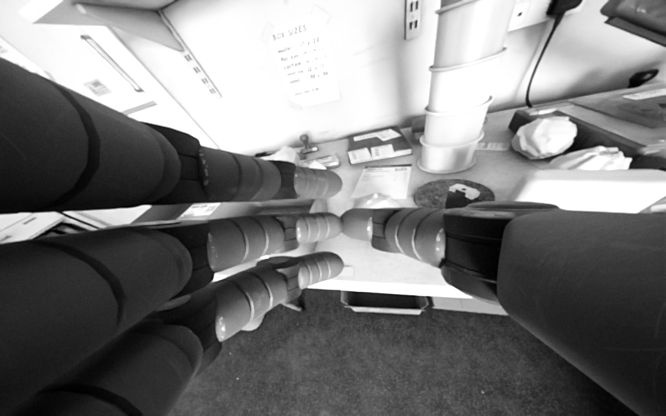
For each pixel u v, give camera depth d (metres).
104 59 0.578
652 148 0.240
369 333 0.783
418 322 0.769
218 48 0.511
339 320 0.849
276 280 0.098
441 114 0.298
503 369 0.616
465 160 0.362
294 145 0.744
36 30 0.574
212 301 0.070
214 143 0.777
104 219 1.681
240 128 0.710
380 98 0.564
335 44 0.474
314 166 0.424
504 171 0.347
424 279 0.240
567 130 0.305
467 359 0.654
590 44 0.420
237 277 0.090
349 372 0.707
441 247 0.071
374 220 0.113
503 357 0.636
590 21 0.393
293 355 0.793
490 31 0.217
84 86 0.704
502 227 0.052
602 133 0.284
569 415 0.522
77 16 0.373
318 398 0.675
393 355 0.711
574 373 0.574
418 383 0.640
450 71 0.255
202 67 0.555
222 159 0.069
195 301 0.069
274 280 0.097
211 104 0.646
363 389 0.663
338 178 0.123
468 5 0.205
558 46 0.429
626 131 0.267
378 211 0.109
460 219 0.061
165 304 0.067
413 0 0.392
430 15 0.414
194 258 0.062
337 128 0.662
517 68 0.469
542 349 0.627
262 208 0.438
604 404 0.521
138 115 0.779
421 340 0.724
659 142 0.239
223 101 0.632
